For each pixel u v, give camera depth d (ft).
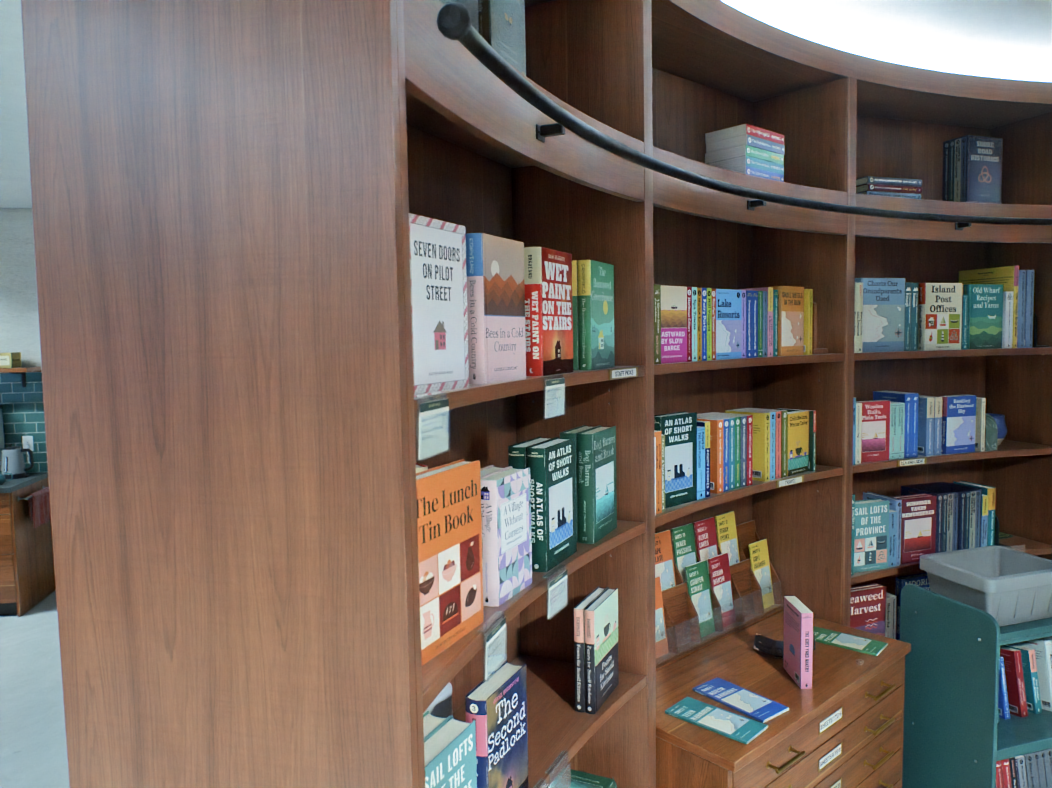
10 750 11.543
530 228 6.404
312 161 3.001
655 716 6.382
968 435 9.322
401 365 2.994
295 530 3.137
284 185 3.036
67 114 3.248
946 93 8.815
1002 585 7.634
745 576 8.840
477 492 3.996
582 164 5.143
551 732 5.390
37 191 3.311
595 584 6.387
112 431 3.310
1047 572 7.817
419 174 5.191
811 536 8.784
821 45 7.888
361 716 3.129
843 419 8.421
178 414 3.227
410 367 3.083
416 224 3.431
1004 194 10.199
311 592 3.141
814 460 8.265
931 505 9.205
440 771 3.665
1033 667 8.538
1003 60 9.442
